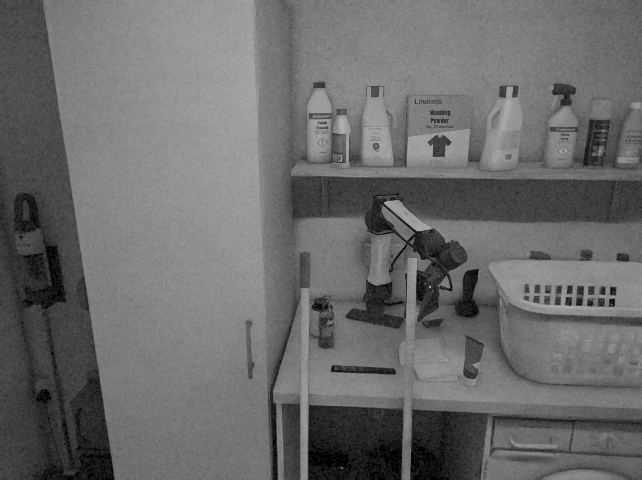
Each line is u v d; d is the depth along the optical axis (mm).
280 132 1577
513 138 1580
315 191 1869
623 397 1384
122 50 1212
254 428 1502
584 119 1722
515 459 1460
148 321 1424
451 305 1949
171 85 1227
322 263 1950
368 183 1845
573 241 1848
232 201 1301
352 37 1704
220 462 1548
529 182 1798
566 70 1681
